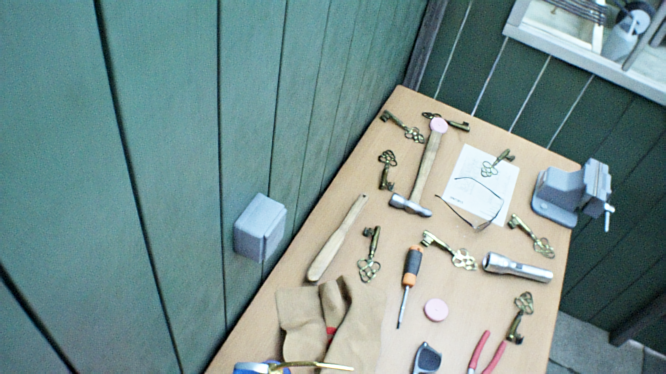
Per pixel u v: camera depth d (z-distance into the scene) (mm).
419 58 1562
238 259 826
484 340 996
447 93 1662
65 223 363
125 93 366
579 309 2072
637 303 1900
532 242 1204
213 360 899
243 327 950
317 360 909
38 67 276
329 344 948
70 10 280
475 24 1454
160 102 416
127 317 528
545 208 1256
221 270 767
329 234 1125
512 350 1005
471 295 1078
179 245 581
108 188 398
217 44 469
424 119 1439
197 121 493
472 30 1471
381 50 1149
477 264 1135
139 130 405
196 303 723
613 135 1487
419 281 1082
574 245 1852
